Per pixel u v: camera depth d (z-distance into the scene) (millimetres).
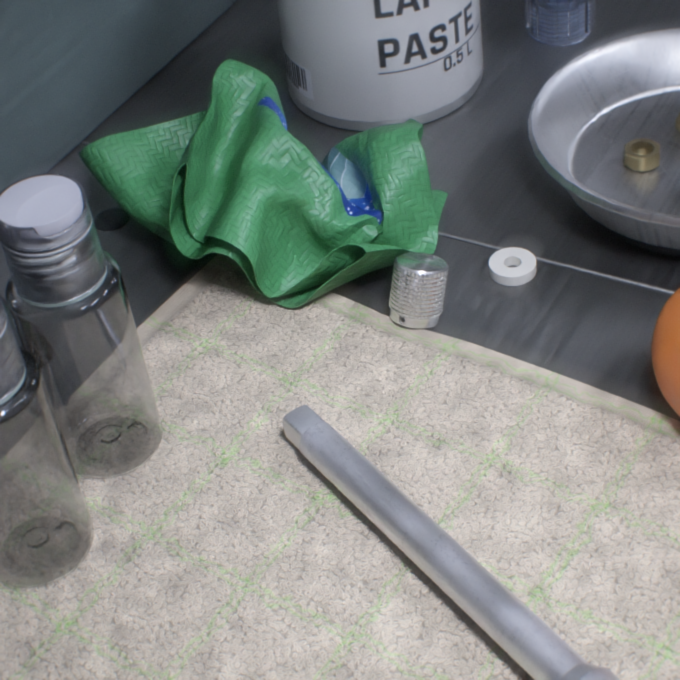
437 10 563
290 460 455
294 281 509
